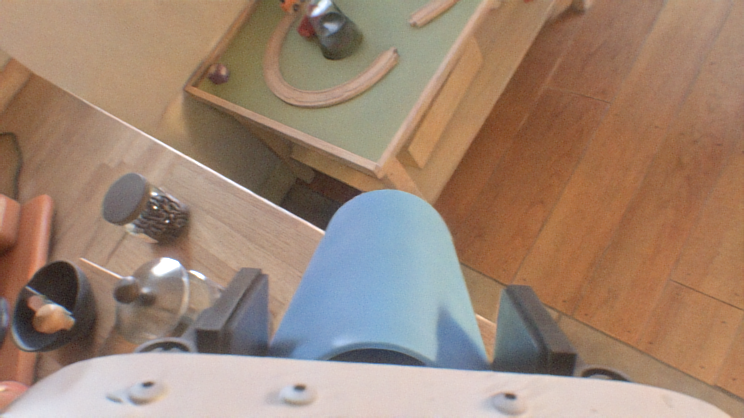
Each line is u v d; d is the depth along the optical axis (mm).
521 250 1507
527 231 1524
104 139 941
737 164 1374
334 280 152
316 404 64
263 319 141
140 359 72
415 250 163
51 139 1013
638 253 1380
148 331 496
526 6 1653
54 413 61
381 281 142
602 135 1557
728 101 1451
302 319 146
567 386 72
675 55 1571
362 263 153
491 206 1601
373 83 1223
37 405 62
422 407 65
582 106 1621
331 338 123
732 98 1450
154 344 105
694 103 1487
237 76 1433
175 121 1500
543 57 1752
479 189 1640
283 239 688
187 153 1570
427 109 1624
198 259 731
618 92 1594
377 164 1104
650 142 1491
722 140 1414
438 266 166
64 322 509
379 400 66
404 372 73
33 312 616
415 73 1189
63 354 609
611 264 1396
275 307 649
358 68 1265
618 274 1378
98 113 985
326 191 1872
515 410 65
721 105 1455
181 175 818
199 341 108
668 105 1515
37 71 1180
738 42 1510
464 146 1526
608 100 1596
